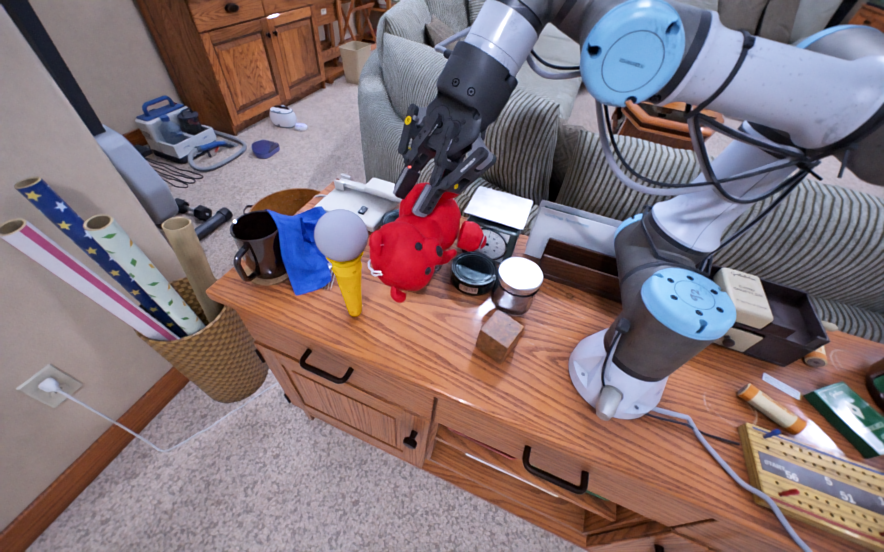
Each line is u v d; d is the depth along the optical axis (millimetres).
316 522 953
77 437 917
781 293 572
